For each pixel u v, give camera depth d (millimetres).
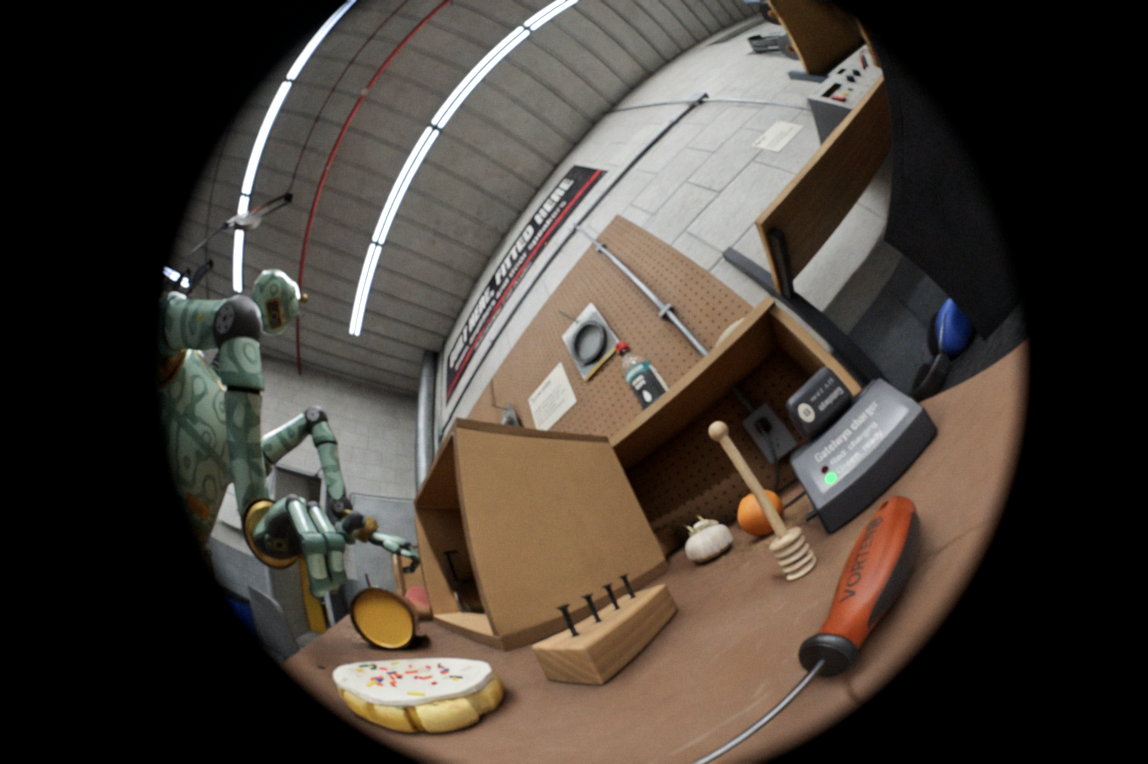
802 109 452
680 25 946
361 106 811
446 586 312
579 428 848
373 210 1600
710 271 674
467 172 1791
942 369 131
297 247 1309
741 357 434
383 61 566
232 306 72
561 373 994
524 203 2234
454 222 2087
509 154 1816
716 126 764
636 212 982
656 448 624
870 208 328
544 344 1145
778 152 543
